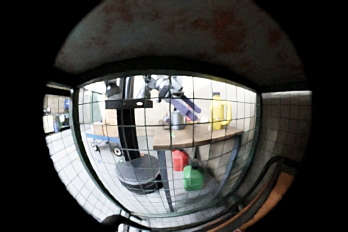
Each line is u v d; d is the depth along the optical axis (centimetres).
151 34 6.7
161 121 71.2
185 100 33.1
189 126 50.5
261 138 23.0
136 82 222.1
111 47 6.4
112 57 9.0
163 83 27.8
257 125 23.2
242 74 16.5
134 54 10.5
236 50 8.3
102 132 99.5
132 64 11.3
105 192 9.2
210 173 63.8
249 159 23.9
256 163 21.7
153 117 240.1
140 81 224.9
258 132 22.2
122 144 68.7
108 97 43.8
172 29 6.2
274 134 15.6
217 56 11.7
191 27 5.8
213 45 8.8
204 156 81.1
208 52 11.0
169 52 11.6
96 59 7.0
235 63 12.4
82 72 7.4
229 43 7.3
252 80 18.3
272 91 14.6
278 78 8.6
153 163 77.5
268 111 20.1
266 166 10.1
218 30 5.4
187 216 23.1
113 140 99.2
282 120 11.8
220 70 15.2
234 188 25.0
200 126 49.4
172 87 27.1
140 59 11.5
